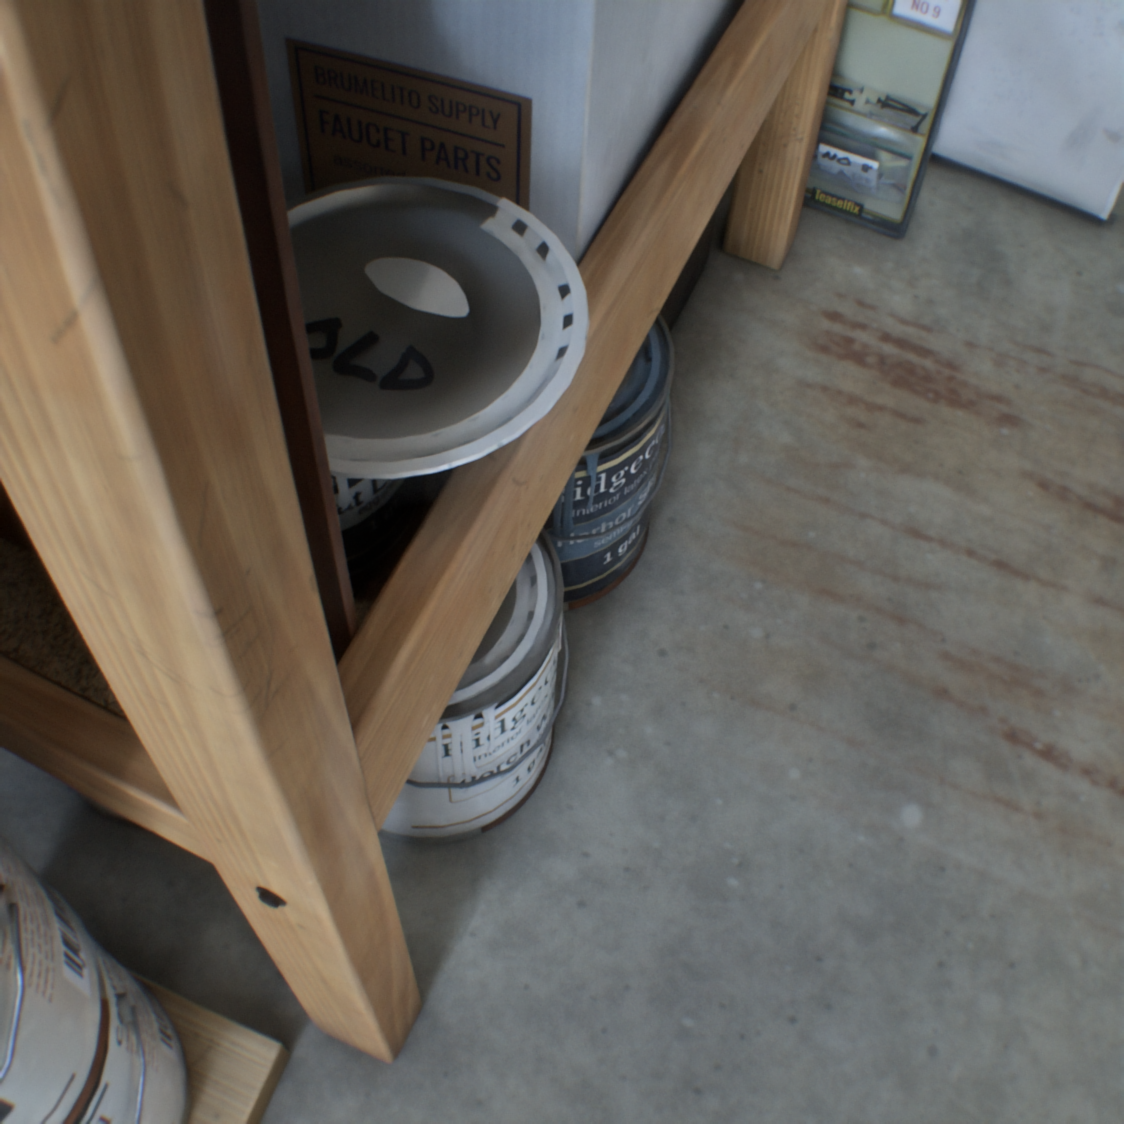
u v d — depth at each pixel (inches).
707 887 33.60
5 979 17.63
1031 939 32.96
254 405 11.34
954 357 43.79
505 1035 31.29
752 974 32.36
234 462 11.38
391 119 22.59
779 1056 31.20
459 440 18.18
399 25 20.77
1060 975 32.41
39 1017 19.00
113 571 11.98
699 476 40.61
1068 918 33.29
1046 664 37.52
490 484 20.93
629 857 33.98
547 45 20.04
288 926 21.74
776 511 40.03
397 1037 29.71
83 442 10.07
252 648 13.30
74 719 21.06
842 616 38.14
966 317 44.84
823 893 33.59
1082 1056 31.19
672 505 39.99
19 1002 17.59
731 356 43.28
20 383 9.75
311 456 15.70
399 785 21.71
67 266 8.13
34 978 18.83
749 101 28.88
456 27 20.39
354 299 19.53
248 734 14.17
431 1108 30.19
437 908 33.00
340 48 21.64
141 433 9.70
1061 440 42.09
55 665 21.67
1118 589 39.03
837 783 35.31
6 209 7.88
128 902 32.56
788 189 42.28
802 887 33.67
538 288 19.74
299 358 14.18
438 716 22.55
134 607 12.49
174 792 17.69
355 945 22.32
